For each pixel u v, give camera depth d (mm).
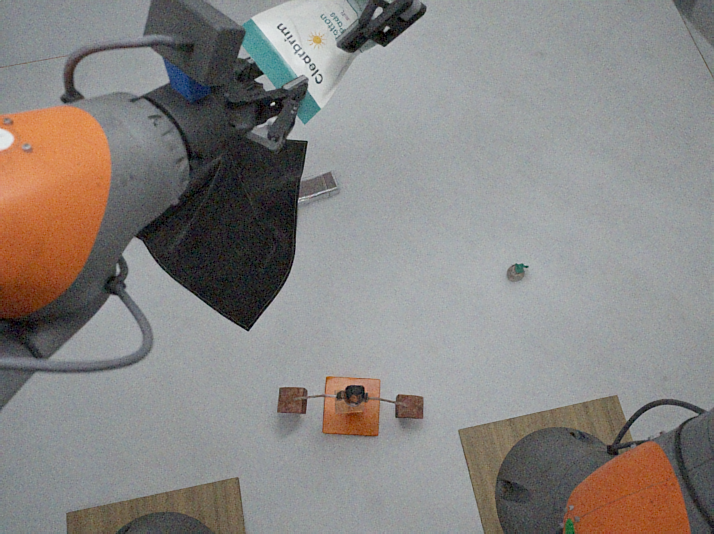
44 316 365
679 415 912
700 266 1001
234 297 984
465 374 939
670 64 1154
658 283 990
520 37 1181
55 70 1162
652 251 1011
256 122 497
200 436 908
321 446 901
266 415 918
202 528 839
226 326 971
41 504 874
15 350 360
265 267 997
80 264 339
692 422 452
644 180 1061
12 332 368
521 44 1174
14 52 1136
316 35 545
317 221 1038
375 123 1110
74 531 853
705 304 976
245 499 875
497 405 921
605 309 975
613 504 475
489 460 883
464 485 879
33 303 332
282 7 543
